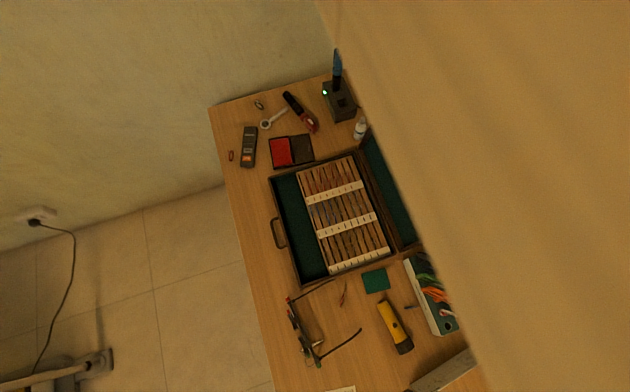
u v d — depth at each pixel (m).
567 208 0.133
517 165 0.153
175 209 1.784
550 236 0.146
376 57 0.275
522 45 0.131
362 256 0.899
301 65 1.154
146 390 1.476
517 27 0.130
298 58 1.117
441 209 0.242
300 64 1.147
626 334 0.124
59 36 0.783
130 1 0.764
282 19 0.950
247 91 1.185
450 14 0.167
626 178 0.107
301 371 0.828
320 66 1.192
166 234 1.734
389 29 0.237
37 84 0.881
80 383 1.489
